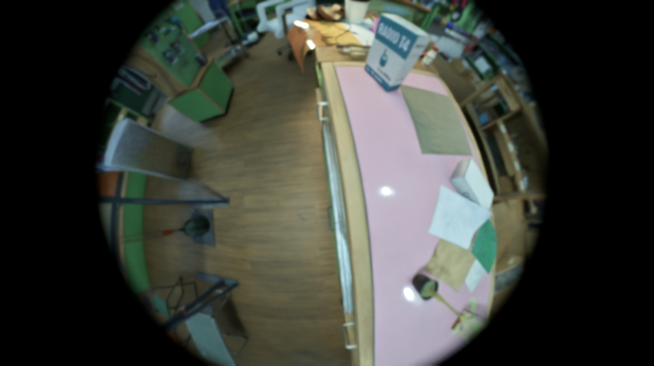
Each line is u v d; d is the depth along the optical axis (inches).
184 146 45.35
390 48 8.33
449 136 10.97
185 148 48.06
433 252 8.18
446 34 55.83
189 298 31.18
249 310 32.77
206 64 35.72
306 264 38.96
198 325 18.47
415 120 11.32
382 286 7.69
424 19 45.98
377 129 10.99
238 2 44.07
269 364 23.86
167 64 20.75
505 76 22.38
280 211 43.61
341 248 21.09
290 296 35.46
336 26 16.70
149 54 14.03
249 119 53.26
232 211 43.25
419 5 38.43
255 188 45.57
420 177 9.88
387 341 5.96
